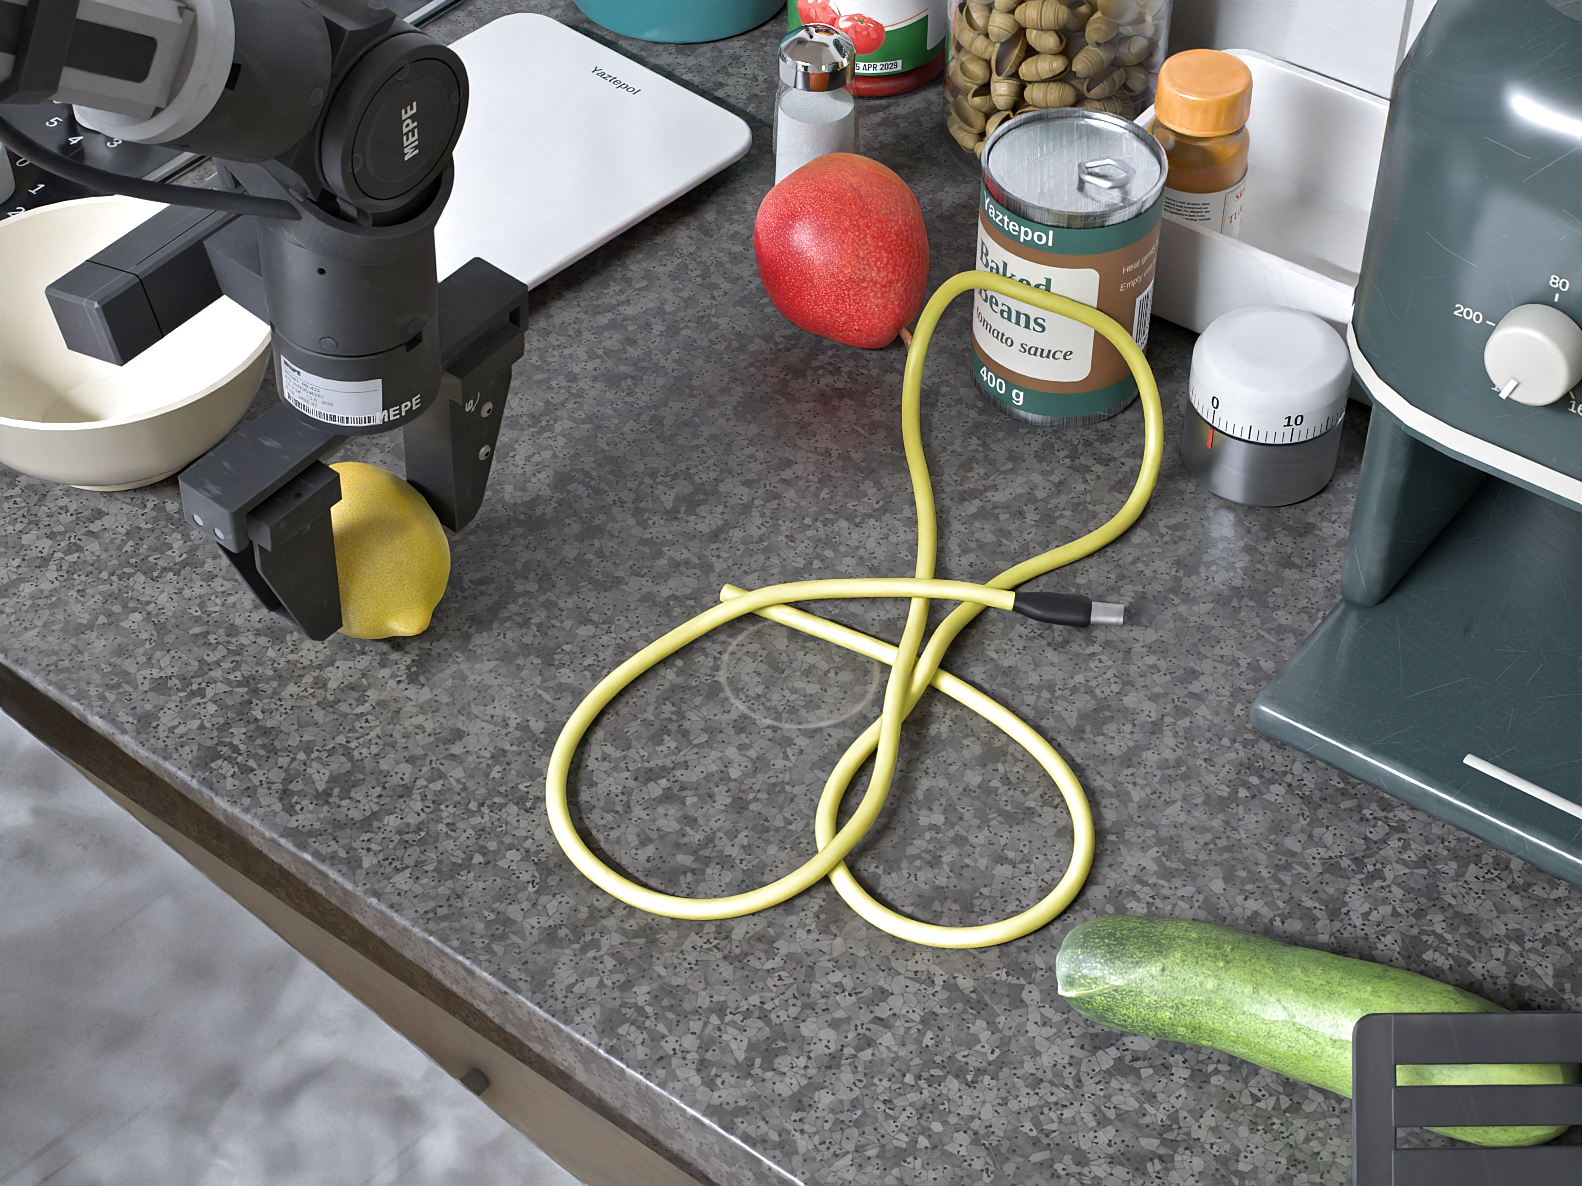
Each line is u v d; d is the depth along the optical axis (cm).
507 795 102.6
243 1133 89.2
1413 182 86.1
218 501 96.0
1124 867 100.3
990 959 97.3
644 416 117.9
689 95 131.6
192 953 94.4
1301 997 91.3
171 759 103.8
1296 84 125.8
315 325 94.7
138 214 117.5
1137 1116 92.6
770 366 120.3
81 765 108.3
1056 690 106.5
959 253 126.0
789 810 102.1
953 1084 93.5
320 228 90.7
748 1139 91.9
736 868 100.2
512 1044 98.1
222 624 108.9
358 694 106.2
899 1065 94.0
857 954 97.4
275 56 83.6
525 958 97.2
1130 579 110.9
